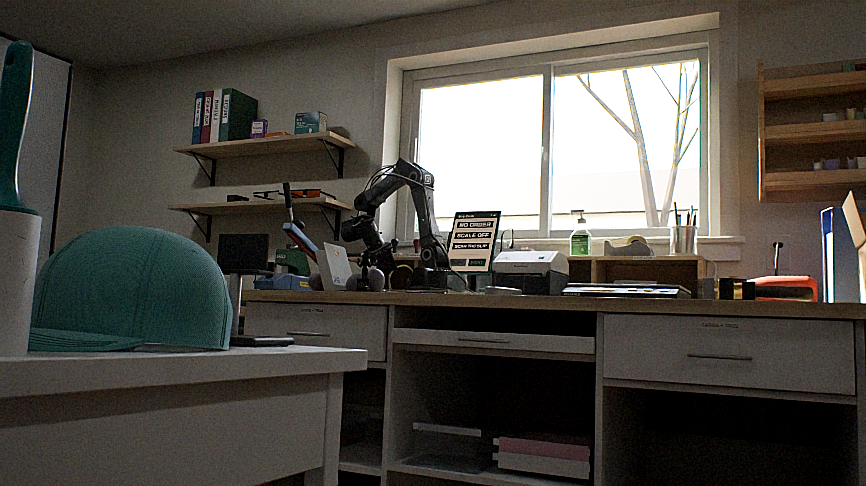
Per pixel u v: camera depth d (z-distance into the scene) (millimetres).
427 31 2914
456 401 2413
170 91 3534
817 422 2097
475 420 2565
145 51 3483
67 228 3602
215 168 3330
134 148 3597
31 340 555
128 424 571
